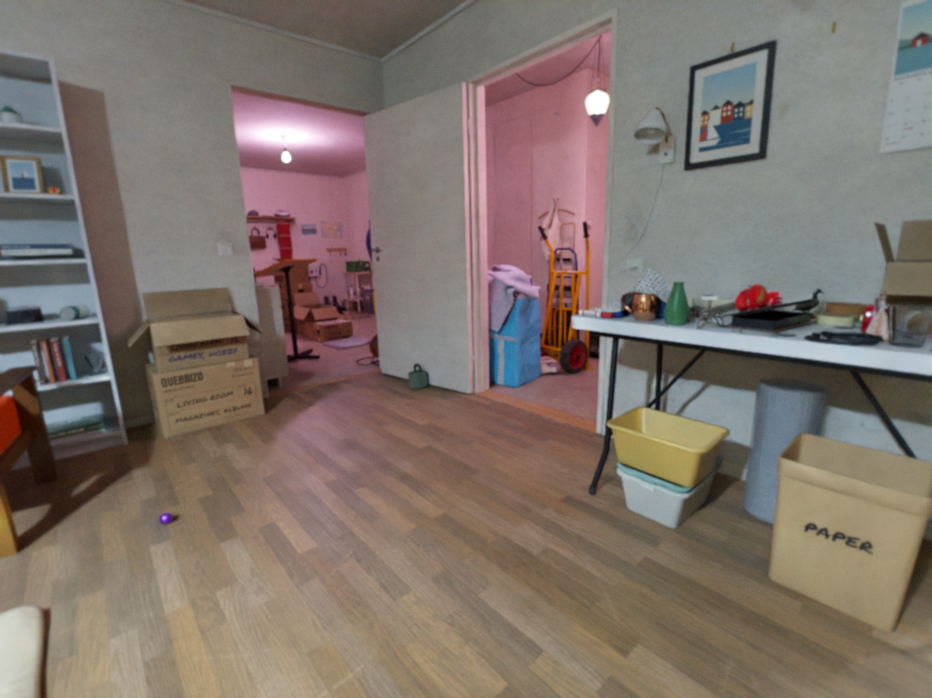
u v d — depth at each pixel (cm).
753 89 161.4
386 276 346.7
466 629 116.1
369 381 351.9
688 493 149.1
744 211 171.7
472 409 282.2
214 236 281.5
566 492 181.6
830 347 108.7
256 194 735.1
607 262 219.4
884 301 110.7
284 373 343.2
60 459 223.4
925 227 130.5
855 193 146.0
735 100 166.3
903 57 131.6
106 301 250.2
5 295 220.2
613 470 198.7
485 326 311.9
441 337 319.3
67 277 235.1
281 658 108.6
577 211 390.4
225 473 205.1
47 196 206.0
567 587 129.8
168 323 241.0
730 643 109.2
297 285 583.8
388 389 329.4
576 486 186.0
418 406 290.5
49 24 218.2
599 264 411.5
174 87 256.2
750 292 129.3
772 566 128.8
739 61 163.1
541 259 429.7
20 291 223.7
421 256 317.6
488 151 459.9
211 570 140.5
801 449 138.0
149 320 261.4
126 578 137.4
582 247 392.5
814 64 148.4
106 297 250.0
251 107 434.7
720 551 143.1
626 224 209.9
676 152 187.4
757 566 135.7
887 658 103.2
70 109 228.3
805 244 158.7
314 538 155.8
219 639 114.4
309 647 111.6
